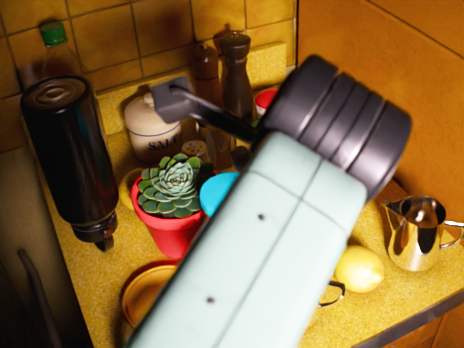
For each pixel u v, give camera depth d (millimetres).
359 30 896
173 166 786
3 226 1080
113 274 787
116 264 801
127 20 947
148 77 1026
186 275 226
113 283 774
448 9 694
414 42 780
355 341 687
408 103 842
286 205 254
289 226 249
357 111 289
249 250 238
